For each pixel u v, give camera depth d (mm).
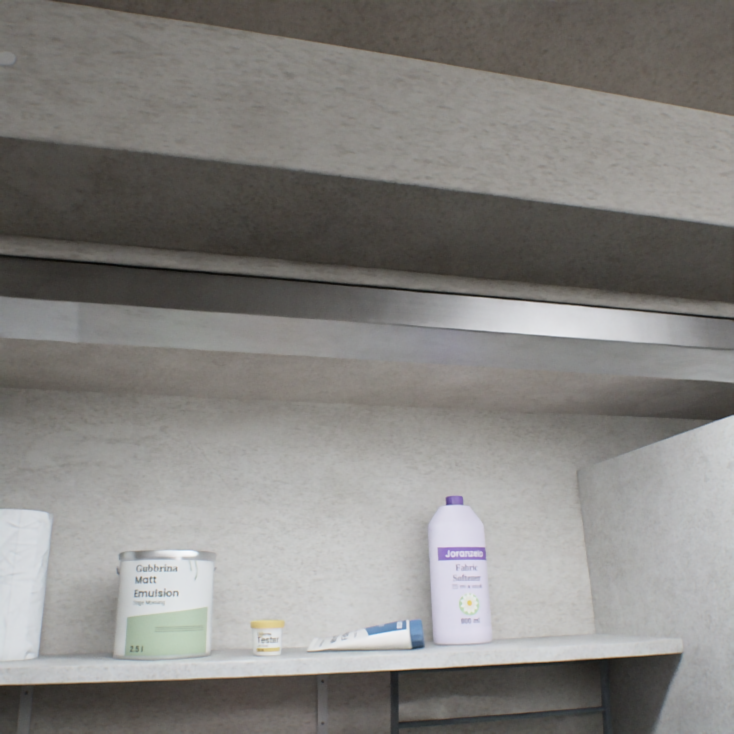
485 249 566
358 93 489
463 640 1183
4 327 571
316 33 490
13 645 1004
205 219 512
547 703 1314
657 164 539
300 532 1309
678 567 1159
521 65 525
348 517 1341
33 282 523
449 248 564
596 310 644
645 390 1378
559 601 1388
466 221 524
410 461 1411
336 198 490
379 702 1241
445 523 1251
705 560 1098
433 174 481
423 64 514
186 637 1024
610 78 539
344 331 598
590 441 1530
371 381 1277
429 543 1256
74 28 450
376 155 475
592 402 1454
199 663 950
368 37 495
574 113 535
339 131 474
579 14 478
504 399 1415
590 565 1419
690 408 1524
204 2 461
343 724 1214
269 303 565
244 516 1294
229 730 1167
